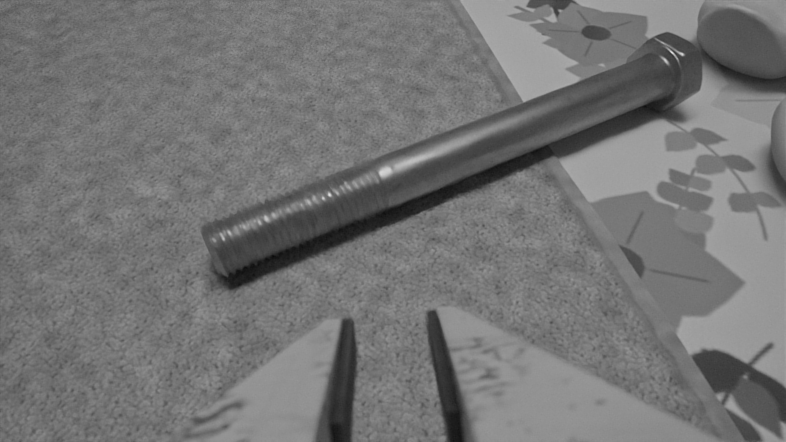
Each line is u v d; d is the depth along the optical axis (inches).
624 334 8.11
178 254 9.16
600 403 2.48
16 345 8.07
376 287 8.69
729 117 11.69
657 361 7.82
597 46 13.57
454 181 9.71
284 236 8.57
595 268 8.90
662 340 8.04
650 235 9.57
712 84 12.48
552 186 10.14
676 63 10.89
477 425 2.41
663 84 11.01
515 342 3.27
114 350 8.00
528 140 9.99
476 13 14.70
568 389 2.64
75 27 14.02
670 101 11.33
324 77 12.51
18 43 13.53
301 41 13.53
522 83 12.58
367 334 8.14
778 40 11.28
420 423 7.25
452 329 3.61
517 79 12.68
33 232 9.50
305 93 12.11
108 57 13.11
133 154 10.82
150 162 10.66
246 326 8.24
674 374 7.69
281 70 12.71
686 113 11.80
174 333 8.17
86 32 13.86
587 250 9.15
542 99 10.26
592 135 11.35
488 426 2.39
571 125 10.33
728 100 12.08
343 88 12.22
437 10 14.49
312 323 8.27
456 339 3.43
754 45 11.59
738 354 8.07
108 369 7.80
